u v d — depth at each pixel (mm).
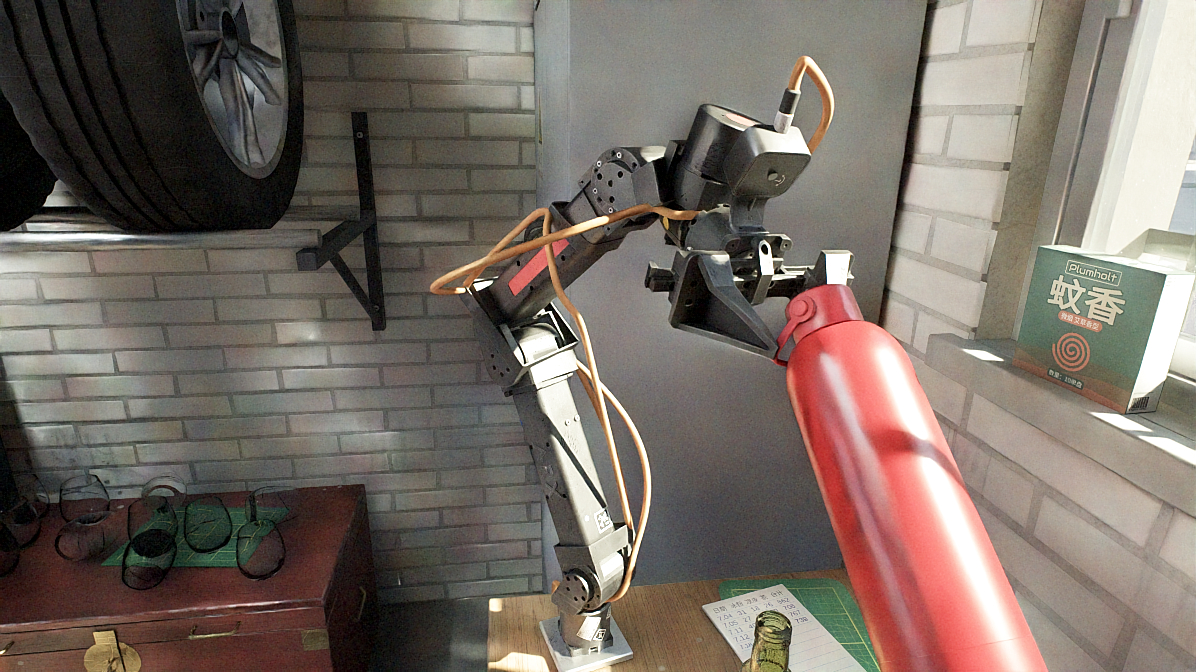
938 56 832
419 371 1729
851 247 908
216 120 1277
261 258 1583
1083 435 601
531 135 1585
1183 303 564
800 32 809
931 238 857
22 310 1541
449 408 1774
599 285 873
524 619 839
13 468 1654
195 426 1687
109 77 825
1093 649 637
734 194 471
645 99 807
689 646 800
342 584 1452
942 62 823
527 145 1590
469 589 1959
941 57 827
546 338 737
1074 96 702
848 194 883
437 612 1909
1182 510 515
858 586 343
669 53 795
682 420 954
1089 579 639
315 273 1614
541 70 1272
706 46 798
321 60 1471
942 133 827
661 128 821
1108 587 617
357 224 1375
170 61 852
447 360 1730
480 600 1959
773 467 1002
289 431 1730
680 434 961
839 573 934
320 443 1750
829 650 787
